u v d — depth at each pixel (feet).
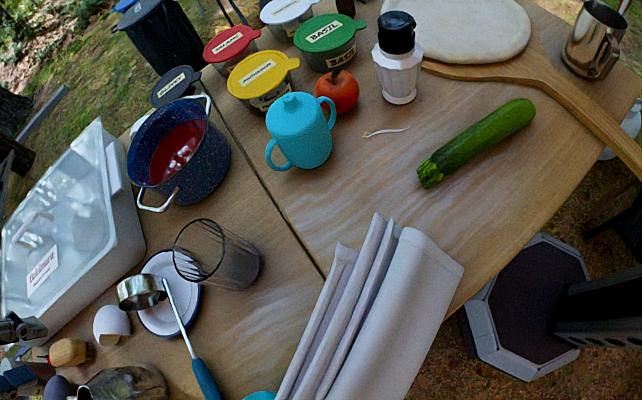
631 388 1.933
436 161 1.053
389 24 0.969
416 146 1.211
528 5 1.391
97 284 1.258
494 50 1.197
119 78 8.029
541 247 2.499
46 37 17.678
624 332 1.124
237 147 1.475
